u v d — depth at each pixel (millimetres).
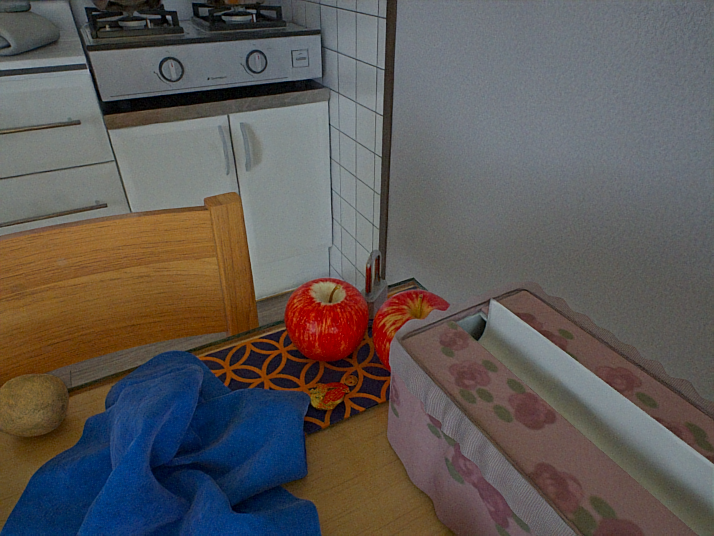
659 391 283
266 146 1387
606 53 631
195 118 1263
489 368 298
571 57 678
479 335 364
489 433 259
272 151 1404
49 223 1214
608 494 230
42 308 461
